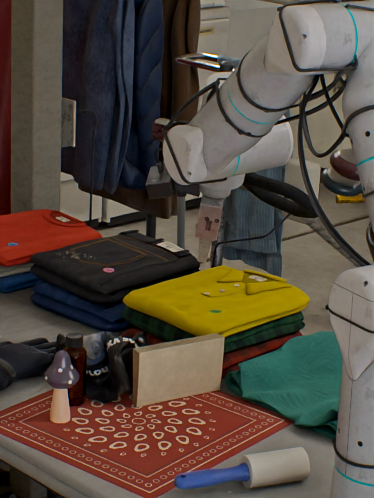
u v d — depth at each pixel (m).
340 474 1.926
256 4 6.674
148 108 3.685
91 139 3.692
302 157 2.071
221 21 6.034
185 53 3.745
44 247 2.975
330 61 1.918
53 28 3.216
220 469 2.128
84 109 3.404
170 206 3.923
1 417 2.352
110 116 3.642
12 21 3.228
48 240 3.012
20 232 3.053
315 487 2.161
